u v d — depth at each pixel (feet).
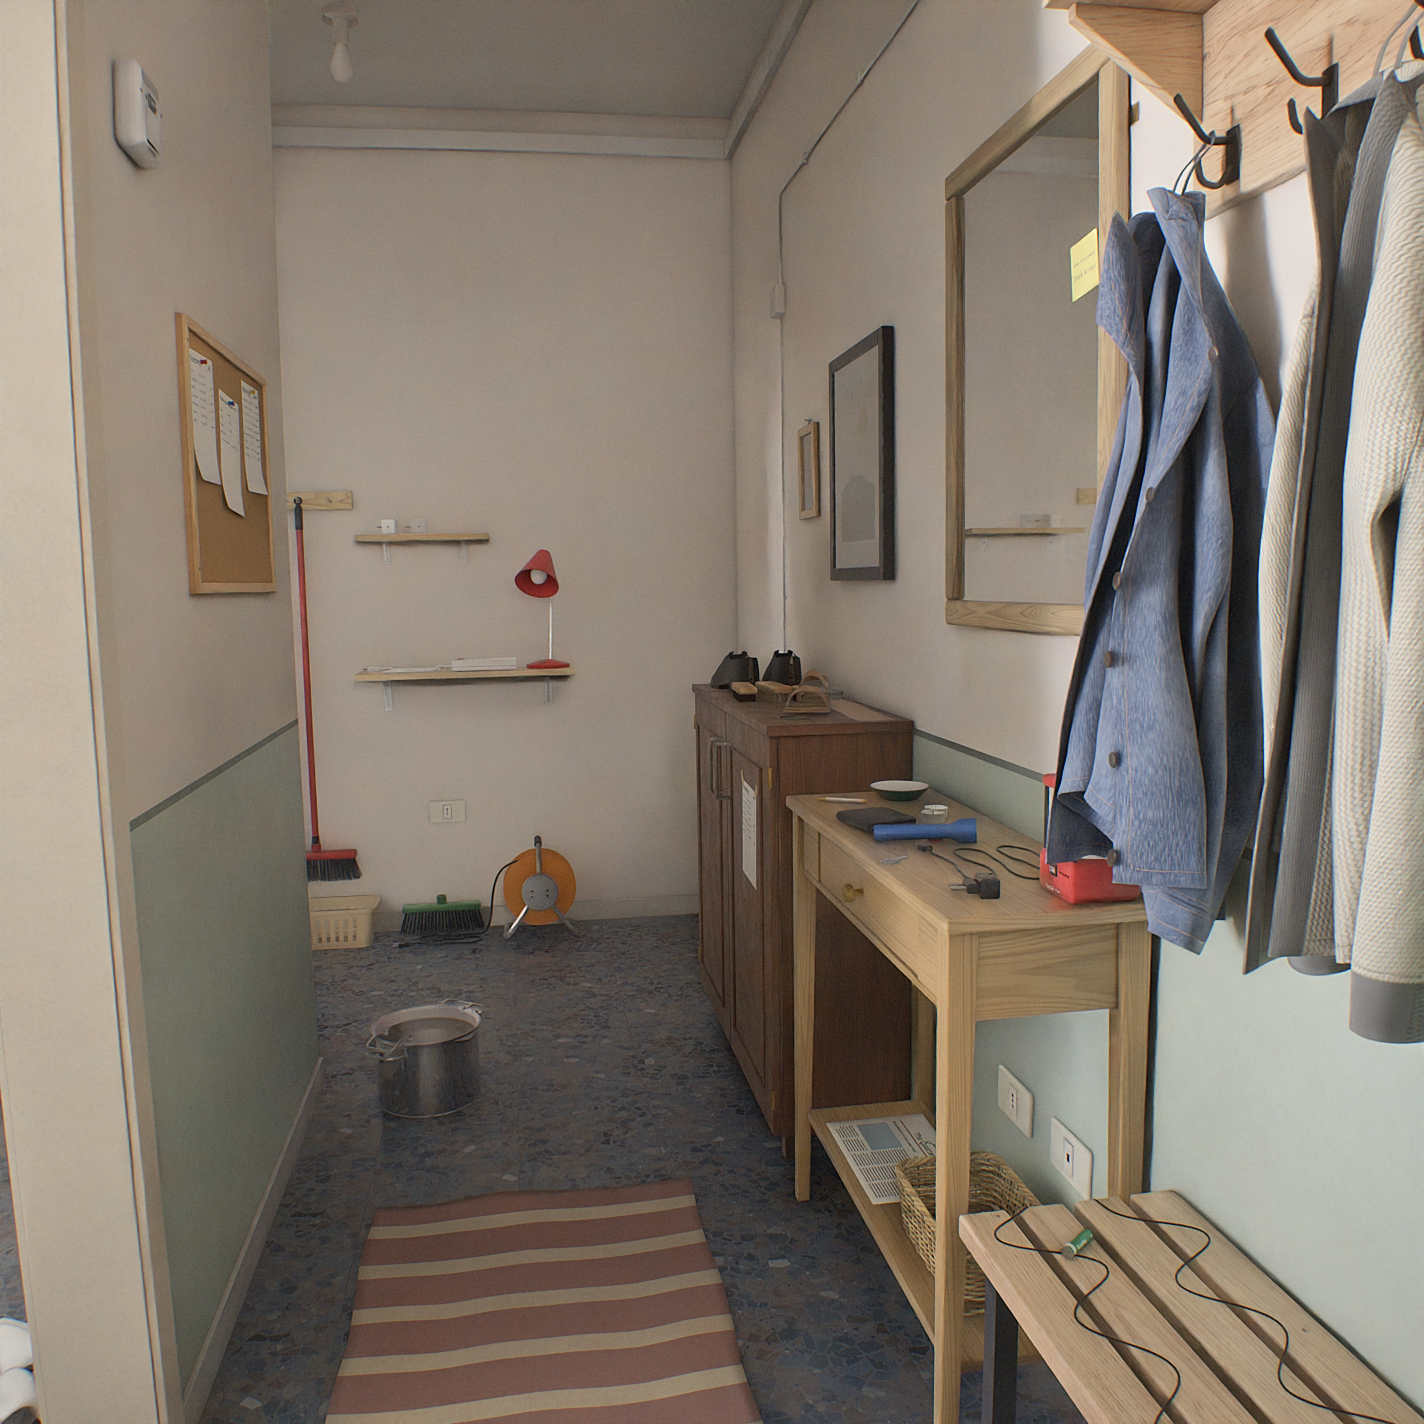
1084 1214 4.520
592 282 13.114
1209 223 4.255
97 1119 4.781
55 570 4.532
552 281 13.044
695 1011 10.836
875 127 8.048
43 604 4.538
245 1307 6.371
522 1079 9.387
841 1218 7.233
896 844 5.868
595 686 13.607
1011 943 4.721
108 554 4.744
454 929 13.406
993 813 6.478
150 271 5.520
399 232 12.733
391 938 13.235
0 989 4.665
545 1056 9.845
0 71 4.305
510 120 12.786
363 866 13.408
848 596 9.165
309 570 12.968
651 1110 8.796
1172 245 3.873
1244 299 4.073
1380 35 3.259
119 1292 4.870
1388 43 3.231
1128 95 4.764
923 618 7.492
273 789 8.002
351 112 12.518
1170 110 4.465
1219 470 3.894
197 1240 5.715
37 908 4.655
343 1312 6.330
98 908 4.693
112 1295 4.867
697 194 13.189
